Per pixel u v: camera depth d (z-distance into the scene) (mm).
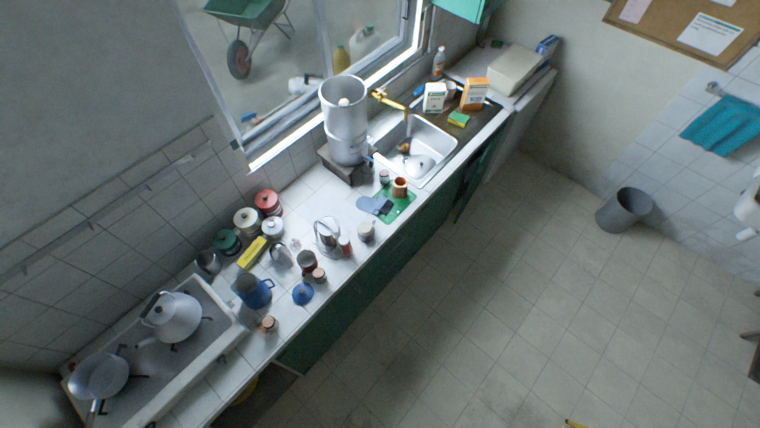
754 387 2141
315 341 1803
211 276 1547
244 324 1419
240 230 1572
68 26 794
